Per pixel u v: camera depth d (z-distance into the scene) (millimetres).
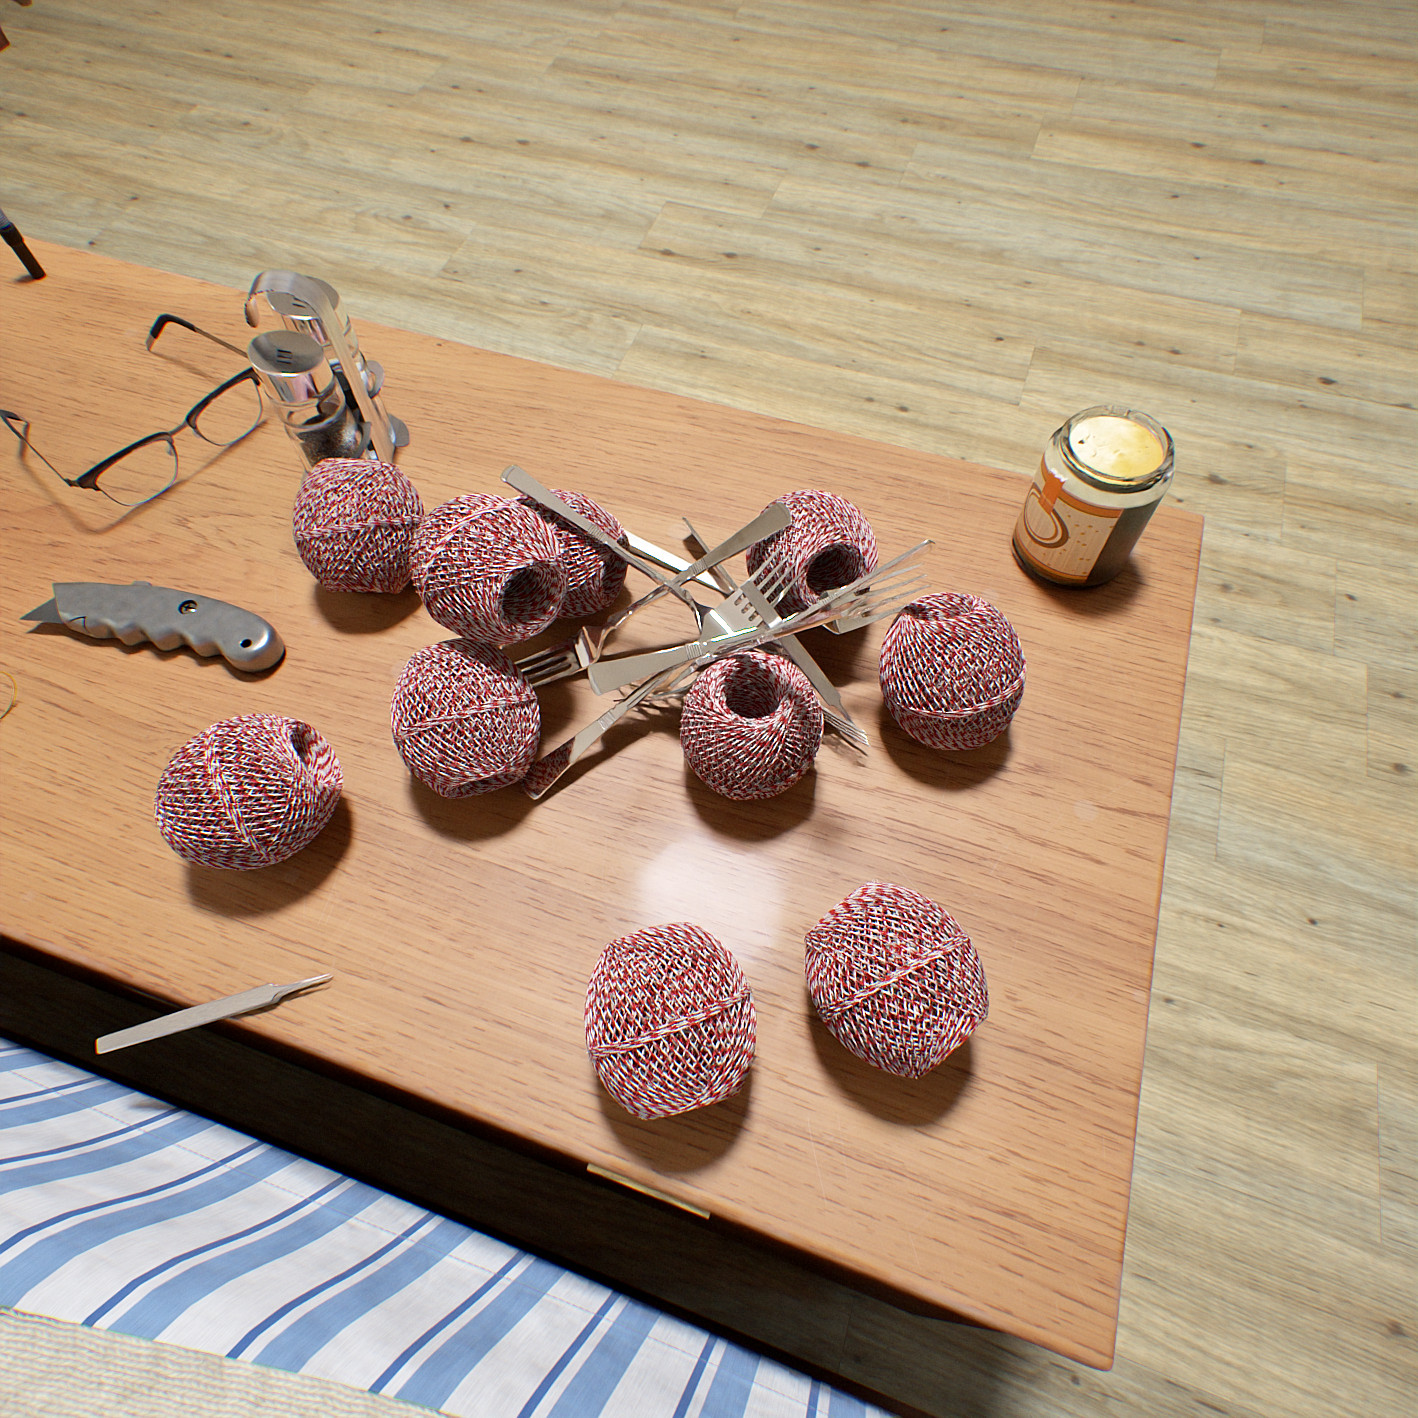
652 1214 815
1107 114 1694
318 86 1780
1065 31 1845
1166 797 506
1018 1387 752
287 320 548
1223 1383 753
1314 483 1238
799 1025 448
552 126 1704
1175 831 990
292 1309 353
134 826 506
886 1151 420
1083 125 1678
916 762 519
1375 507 1215
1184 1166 830
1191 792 1013
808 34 1858
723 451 644
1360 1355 762
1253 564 1171
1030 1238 402
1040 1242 402
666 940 402
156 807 450
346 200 1595
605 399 672
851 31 1861
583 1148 422
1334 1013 895
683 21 1891
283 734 455
